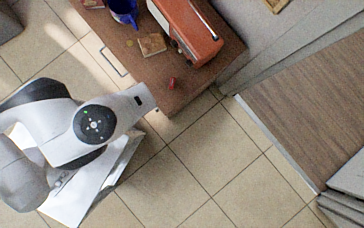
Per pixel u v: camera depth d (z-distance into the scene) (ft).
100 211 6.099
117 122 1.574
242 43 3.545
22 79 6.144
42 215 6.041
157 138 6.221
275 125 6.352
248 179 6.273
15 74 6.149
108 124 1.542
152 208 6.152
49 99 1.647
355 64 6.498
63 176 3.377
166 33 3.507
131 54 3.476
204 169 6.239
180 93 3.483
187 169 6.228
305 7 2.246
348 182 5.720
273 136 6.334
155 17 3.396
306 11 2.268
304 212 6.297
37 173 2.496
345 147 6.403
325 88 6.441
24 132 3.597
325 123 6.406
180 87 3.486
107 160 3.629
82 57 6.223
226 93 6.004
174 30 3.051
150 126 6.225
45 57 6.187
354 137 6.423
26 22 6.201
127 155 5.692
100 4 3.378
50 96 1.649
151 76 3.476
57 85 1.702
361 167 5.813
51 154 1.665
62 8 6.250
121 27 3.485
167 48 3.500
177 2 2.979
